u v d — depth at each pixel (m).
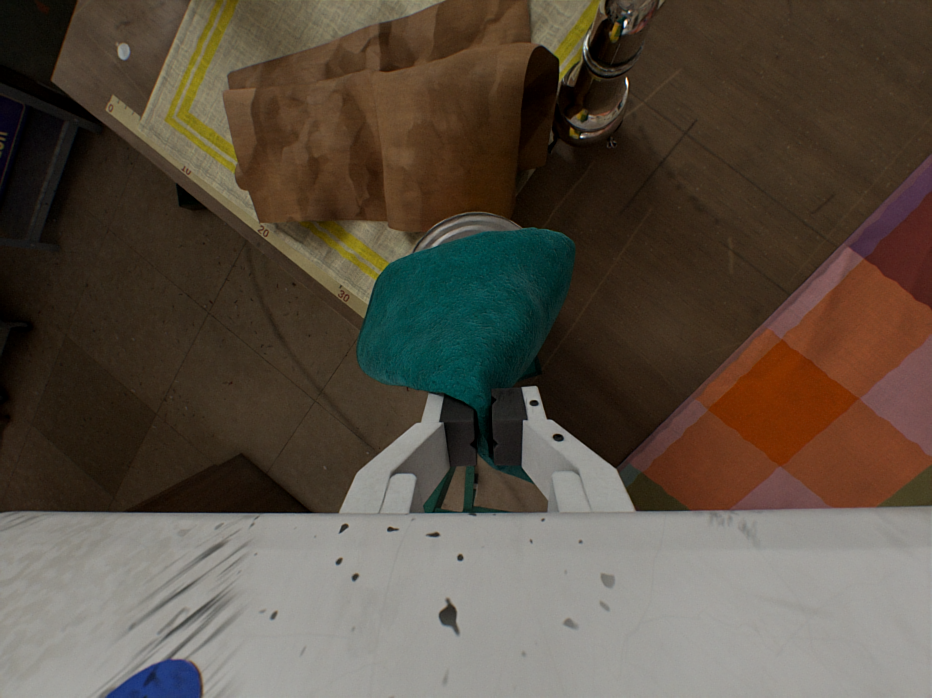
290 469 1.272
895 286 0.203
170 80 0.264
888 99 0.190
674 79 0.207
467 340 0.096
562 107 0.186
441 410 0.082
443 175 0.186
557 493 0.056
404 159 0.184
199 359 1.264
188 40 0.256
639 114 0.214
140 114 0.274
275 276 1.153
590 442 0.253
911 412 0.213
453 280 0.123
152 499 0.984
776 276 0.215
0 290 1.389
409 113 0.171
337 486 1.247
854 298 0.208
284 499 1.255
